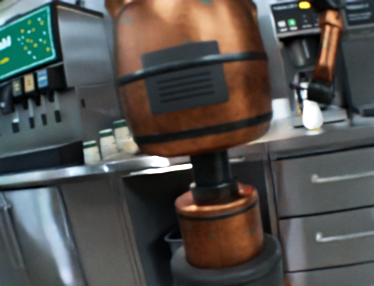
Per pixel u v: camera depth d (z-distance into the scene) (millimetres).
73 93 1760
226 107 718
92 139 1844
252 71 736
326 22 913
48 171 1491
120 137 1811
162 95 721
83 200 1527
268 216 1989
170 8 698
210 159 872
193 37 694
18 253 1617
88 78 1877
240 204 836
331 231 1192
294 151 1226
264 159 1264
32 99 1850
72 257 1566
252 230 859
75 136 1797
